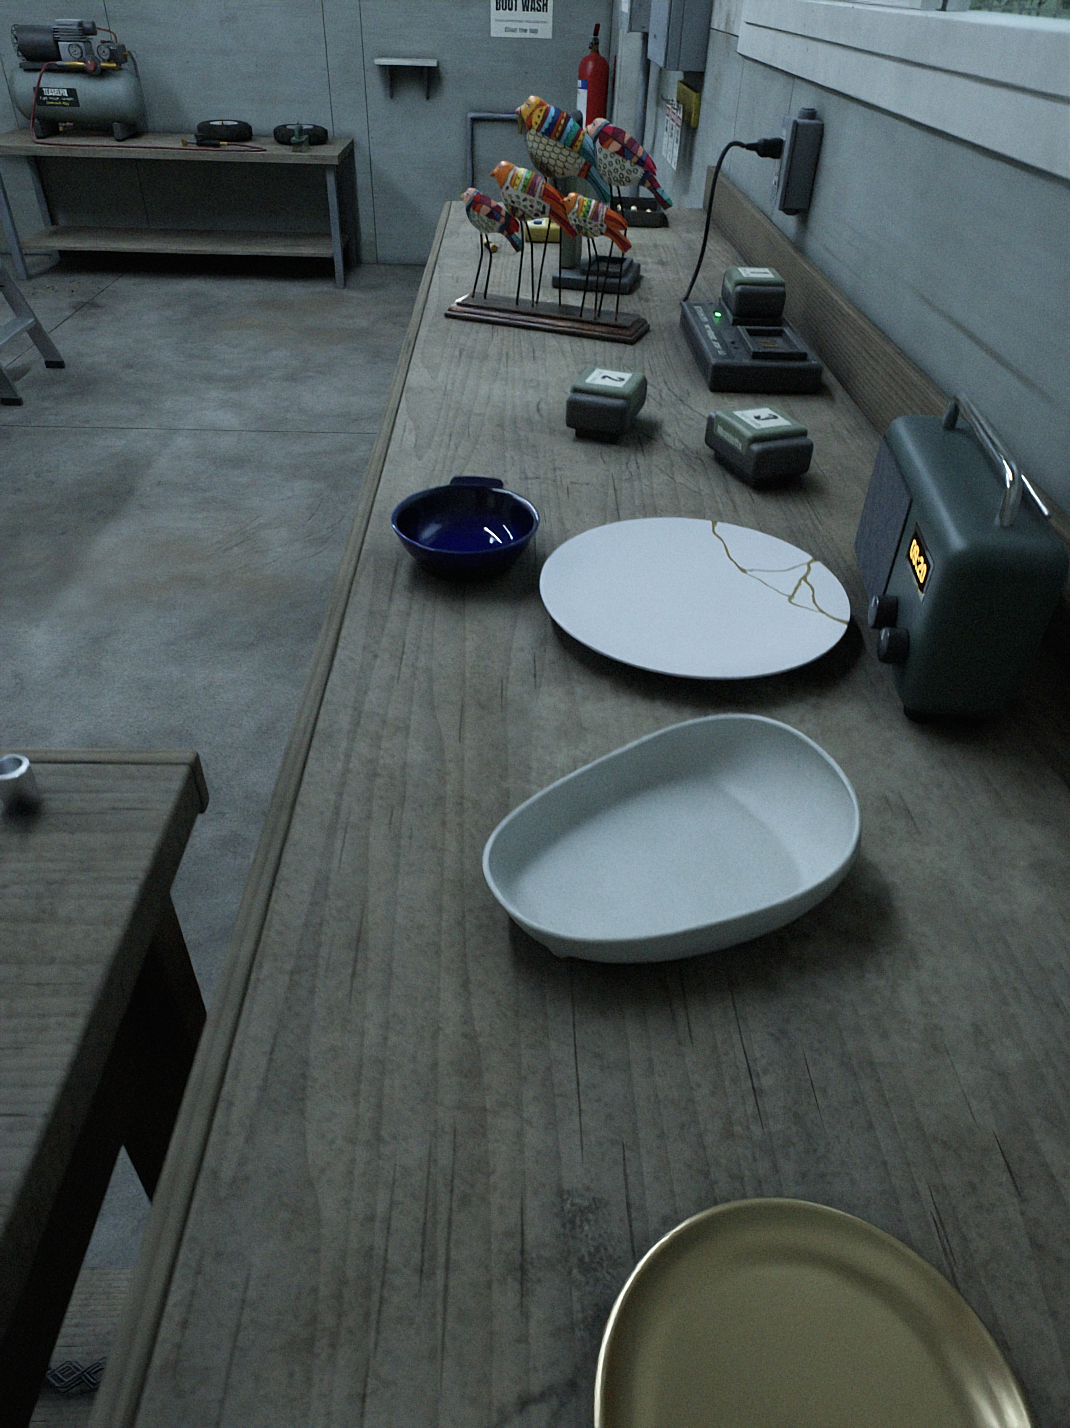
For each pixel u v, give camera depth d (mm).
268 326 4352
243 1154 451
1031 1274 419
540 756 684
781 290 1370
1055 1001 532
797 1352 391
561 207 1397
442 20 4642
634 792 643
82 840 606
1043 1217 439
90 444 3254
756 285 1379
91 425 3385
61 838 607
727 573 878
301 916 564
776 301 1377
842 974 542
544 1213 433
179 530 2788
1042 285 864
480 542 918
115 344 4089
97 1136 615
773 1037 509
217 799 1905
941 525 664
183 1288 405
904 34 1145
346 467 3168
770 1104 478
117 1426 367
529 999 523
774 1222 426
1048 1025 520
